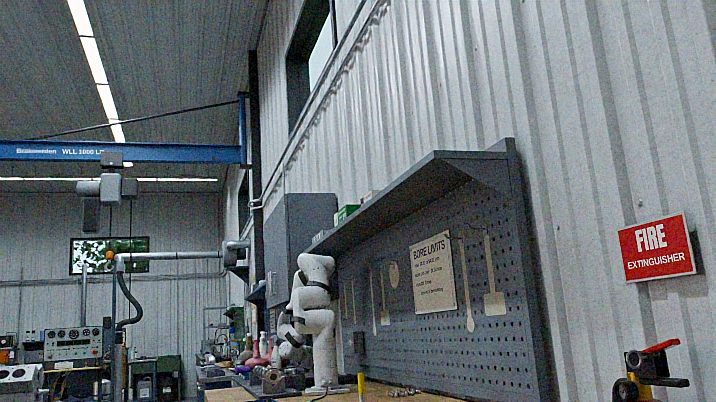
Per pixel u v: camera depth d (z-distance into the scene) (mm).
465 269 1703
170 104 8224
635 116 1115
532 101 1450
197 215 12981
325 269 2448
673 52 1030
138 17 5984
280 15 5155
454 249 1772
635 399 959
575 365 1303
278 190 5316
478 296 1628
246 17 6140
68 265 11974
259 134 6600
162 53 6752
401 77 2289
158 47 6622
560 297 1342
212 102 8266
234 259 7750
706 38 945
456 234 1759
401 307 2210
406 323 2161
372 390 2229
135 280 12250
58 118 8410
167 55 6821
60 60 6701
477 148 1694
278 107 5408
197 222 12945
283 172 4735
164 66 7078
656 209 1067
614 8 1168
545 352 1404
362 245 2693
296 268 3122
